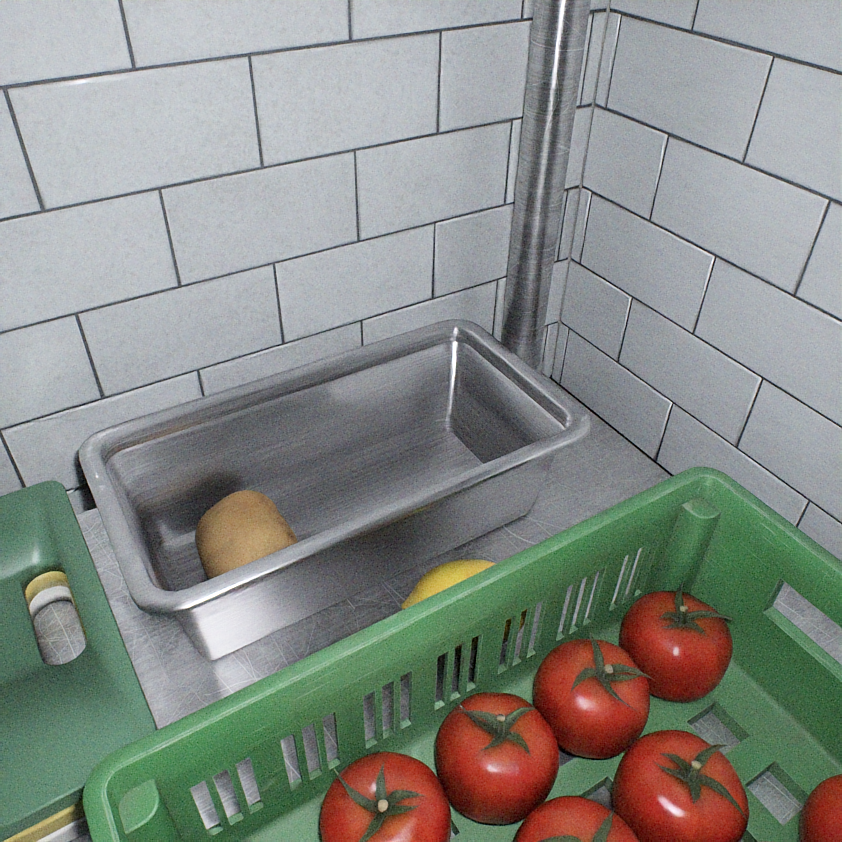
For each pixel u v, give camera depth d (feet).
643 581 1.593
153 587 1.341
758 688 1.514
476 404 2.056
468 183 2.161
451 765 1.256
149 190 1.701
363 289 2.175
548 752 1.258
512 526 1.908
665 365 2.339
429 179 2.082
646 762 1.234
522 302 2.240
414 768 1.221
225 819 1.209
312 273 2.052
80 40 1.460
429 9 1.803
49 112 1.502
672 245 2.158
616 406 2.610
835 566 1.272
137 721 1.353
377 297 2.220
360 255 2.103
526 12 1.947
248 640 1.597
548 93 1.856
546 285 2.222
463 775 1.236
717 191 1.965
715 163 1.942
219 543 1.642
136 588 1.339
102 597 1.565
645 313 2.341
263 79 1.690
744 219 1.922
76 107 1.522
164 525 1.827
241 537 1.636
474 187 2.181
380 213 2.059
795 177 1.764
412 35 1.825
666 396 2.381
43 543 1.677
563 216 2.450
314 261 2.033
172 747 1.021
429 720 1.406
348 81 1.799
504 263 2.419
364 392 1.970
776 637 1.432
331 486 2.008
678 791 1.192
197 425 1.764
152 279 1.817
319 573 1.562
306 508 1.944
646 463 2.099
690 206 2.057
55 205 1.606
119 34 1.490
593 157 2.314
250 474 1.894
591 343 2.627
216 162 1.740
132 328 1.861
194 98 1.634
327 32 1.706
